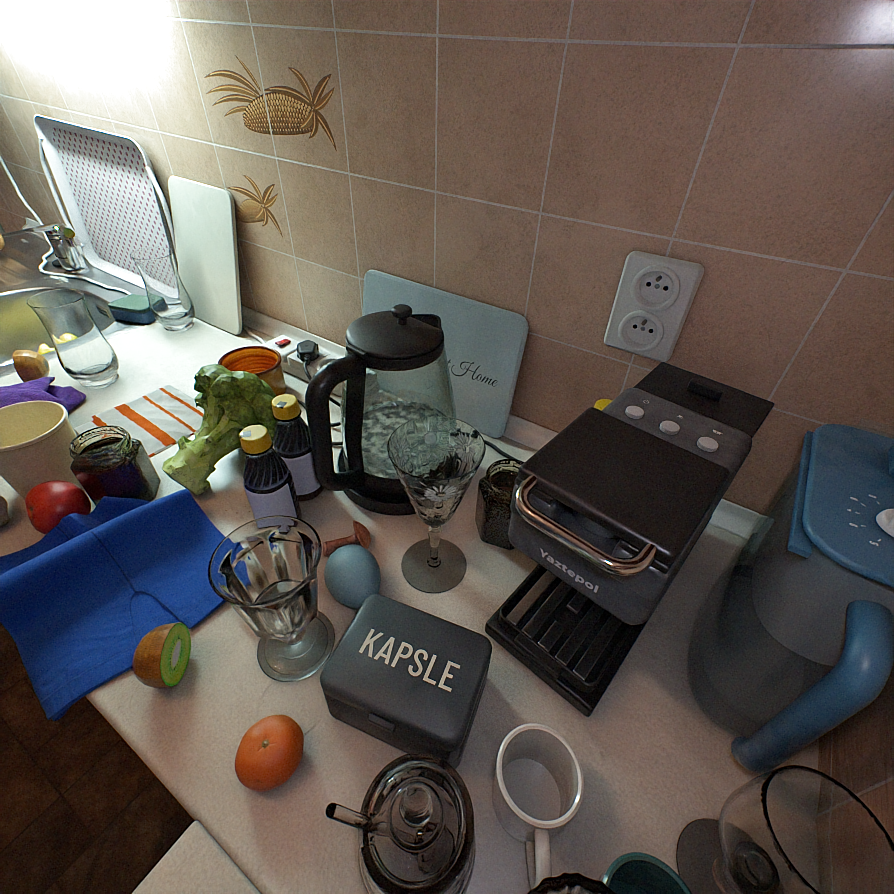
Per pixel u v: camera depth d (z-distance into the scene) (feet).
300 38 2.054
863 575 0.945
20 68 3.346
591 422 1.298
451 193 2.032
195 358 2.980
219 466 2.252
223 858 1.202
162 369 2.871
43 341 3.853
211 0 2.205
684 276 1.671
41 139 3.559
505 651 1.614
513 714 1.466
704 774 1.370
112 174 3.358
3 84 3.577
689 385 1.592
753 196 1.483
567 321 2.042
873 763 1.184
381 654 1.360
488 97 1.755
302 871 1.187
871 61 1.227
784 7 1.259
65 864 3.296
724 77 1.383
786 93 1.333
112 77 2.864
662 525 1.026
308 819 1.261
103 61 2.834
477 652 1.374
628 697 1.517
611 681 1.552
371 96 2.008
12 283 3.760
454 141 1.909
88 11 2.686
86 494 2.094
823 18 1.234
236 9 2.156
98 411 2.540
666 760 1.391
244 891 1.159
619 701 1.507
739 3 1.297
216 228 2.943
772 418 1.791
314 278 2.803
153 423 2.456
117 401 2.613
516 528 1.276
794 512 1.081
